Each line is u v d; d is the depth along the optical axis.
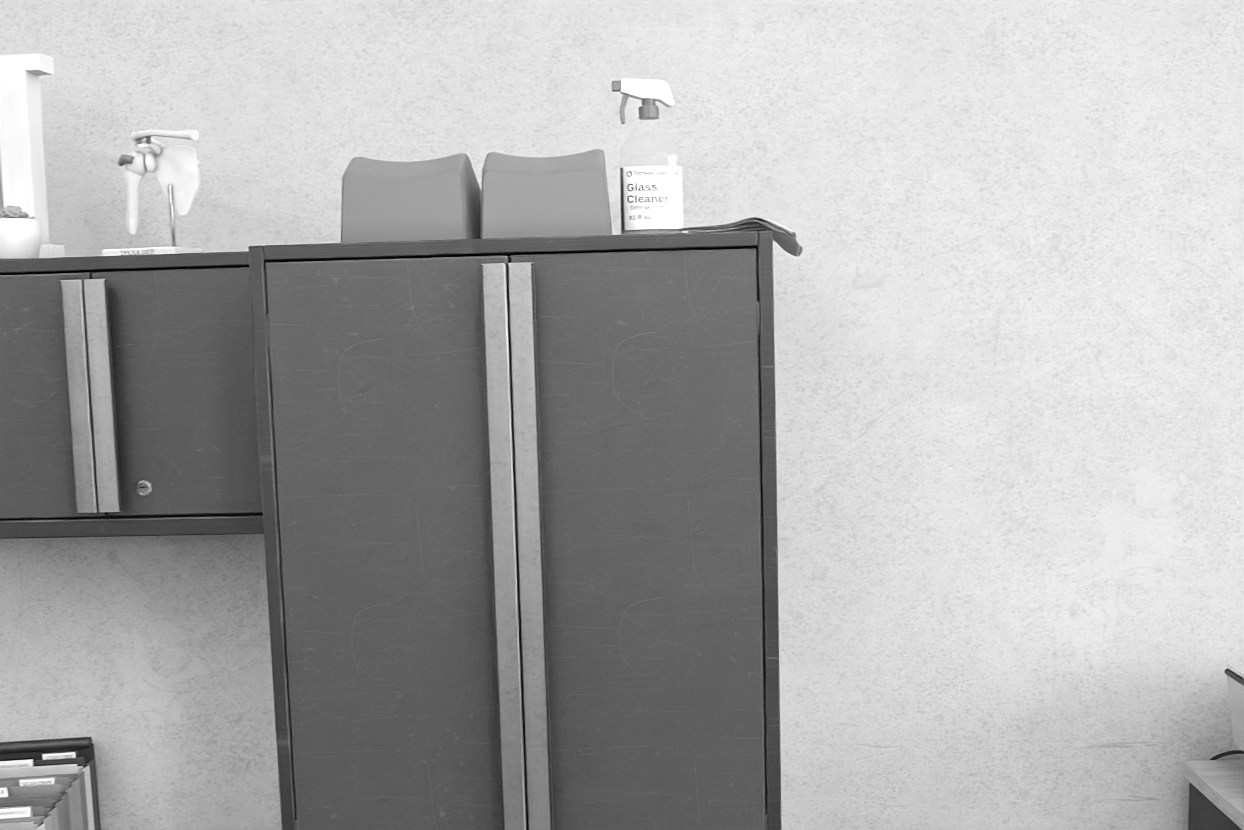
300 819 1.862
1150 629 2.279
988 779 2.314
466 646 1.830
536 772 1.817
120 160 2.018
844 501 2.270
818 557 2.281
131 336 1.949
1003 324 2.232
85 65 2.226
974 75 2.192
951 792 2.318
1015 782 2.313
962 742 2.308
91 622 2.325
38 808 2.059
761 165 2.215
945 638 2.290
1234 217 2.204
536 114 2.216
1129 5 2.174
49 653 2.333
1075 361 2.236
